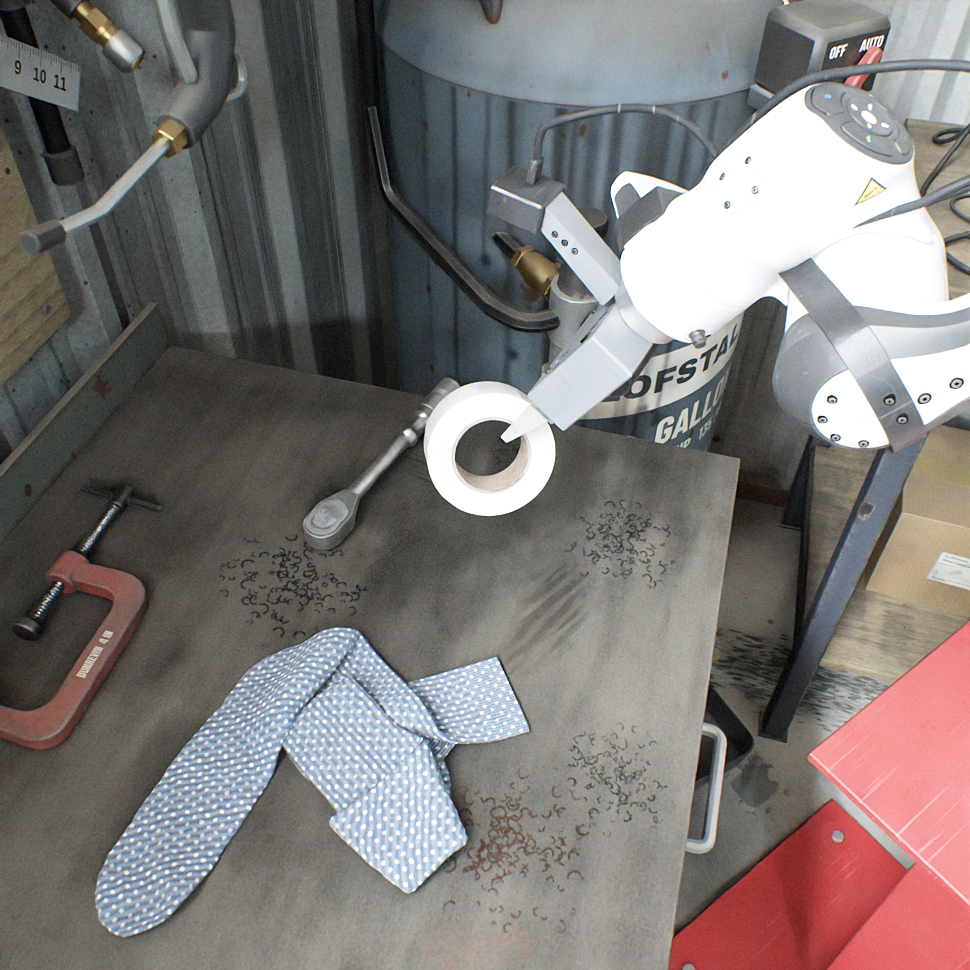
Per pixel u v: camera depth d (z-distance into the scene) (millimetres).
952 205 1249
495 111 954
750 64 945
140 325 1044
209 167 1209
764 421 1995
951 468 1561
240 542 900
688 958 1434
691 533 912
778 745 1699
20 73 750
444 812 686
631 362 656
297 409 1034
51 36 891
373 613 843
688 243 602
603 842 699
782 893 1503
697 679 798
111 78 986
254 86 1261
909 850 867
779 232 564
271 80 1265
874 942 1199
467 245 1086
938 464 1567
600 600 855
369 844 679
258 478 960
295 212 1416
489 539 905
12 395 944
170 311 1191
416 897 670
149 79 1036
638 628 834
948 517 1485
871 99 553
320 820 709
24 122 852
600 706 779
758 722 1731
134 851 687
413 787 696
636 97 919
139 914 656
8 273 819
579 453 989
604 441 1002
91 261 976
